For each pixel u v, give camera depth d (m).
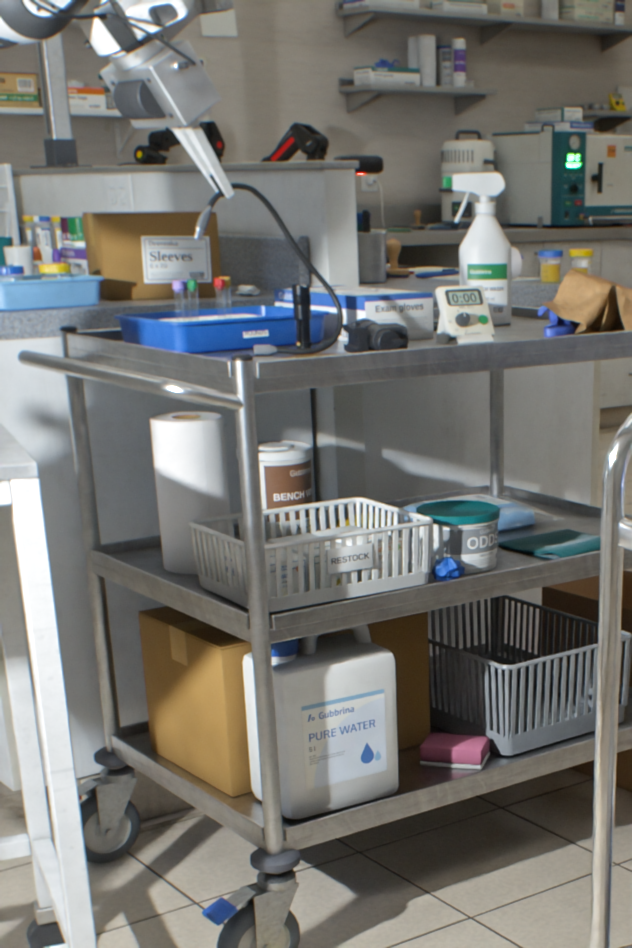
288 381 1.779
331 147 5.993
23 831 2.522
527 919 2.212
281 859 1.973
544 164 6.054
